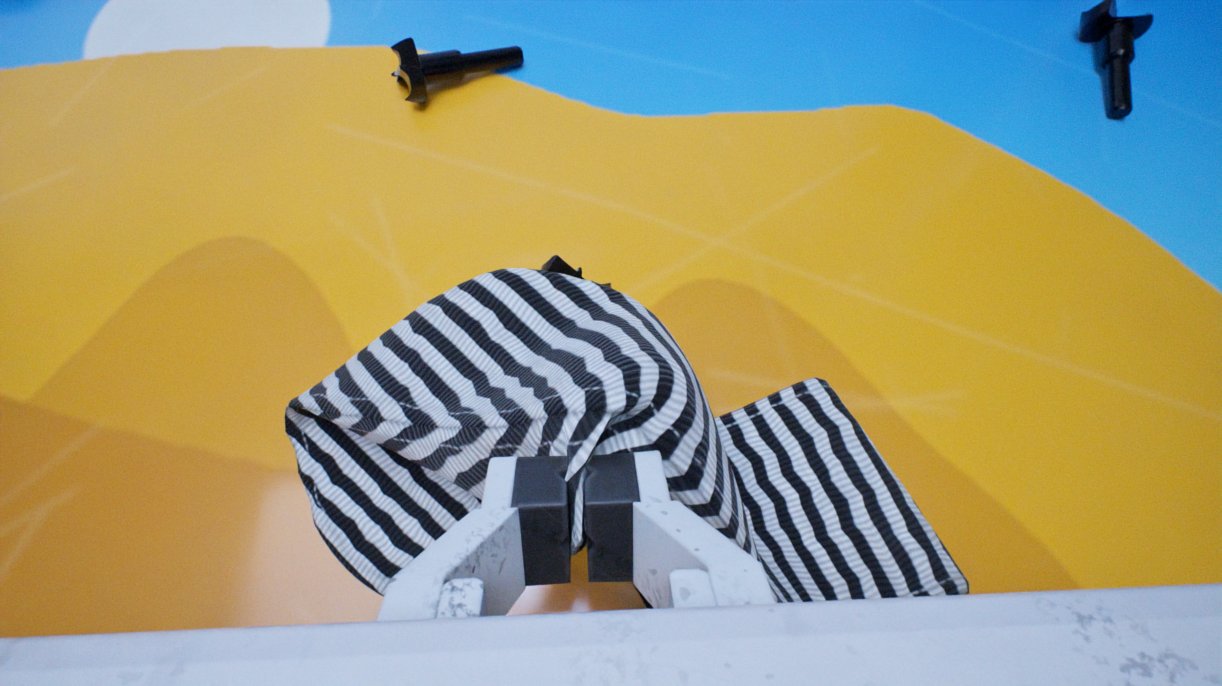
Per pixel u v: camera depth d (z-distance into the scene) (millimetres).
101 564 199
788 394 215
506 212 254
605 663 74
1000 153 270
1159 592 82
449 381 171
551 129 271
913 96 282
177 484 209
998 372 230
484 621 80
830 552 193
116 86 277
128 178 258
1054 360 232
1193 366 232
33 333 230
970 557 204
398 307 236
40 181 257
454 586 95
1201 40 298
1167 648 73
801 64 288
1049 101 282
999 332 236
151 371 225
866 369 229
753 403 218
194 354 228
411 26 294
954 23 300
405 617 90
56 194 254
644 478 119
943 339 235
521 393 149
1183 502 212
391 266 243
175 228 249
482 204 255
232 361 227
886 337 235
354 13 297
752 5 303
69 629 192
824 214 256
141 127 268
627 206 256
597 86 281
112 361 226
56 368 225
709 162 265
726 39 294
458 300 184
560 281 179
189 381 224
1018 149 271
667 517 108
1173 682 70
